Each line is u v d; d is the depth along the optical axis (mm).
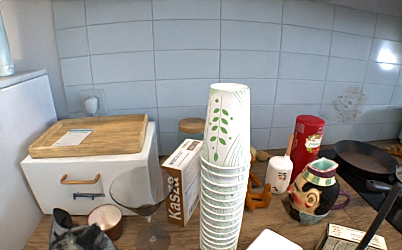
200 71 644
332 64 675
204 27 590
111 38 571
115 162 414
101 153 424
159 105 676
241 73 660
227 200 318
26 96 451
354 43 648
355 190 548
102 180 430
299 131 523
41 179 413
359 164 662
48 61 576
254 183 561
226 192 312
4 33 412
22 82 437
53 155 409
